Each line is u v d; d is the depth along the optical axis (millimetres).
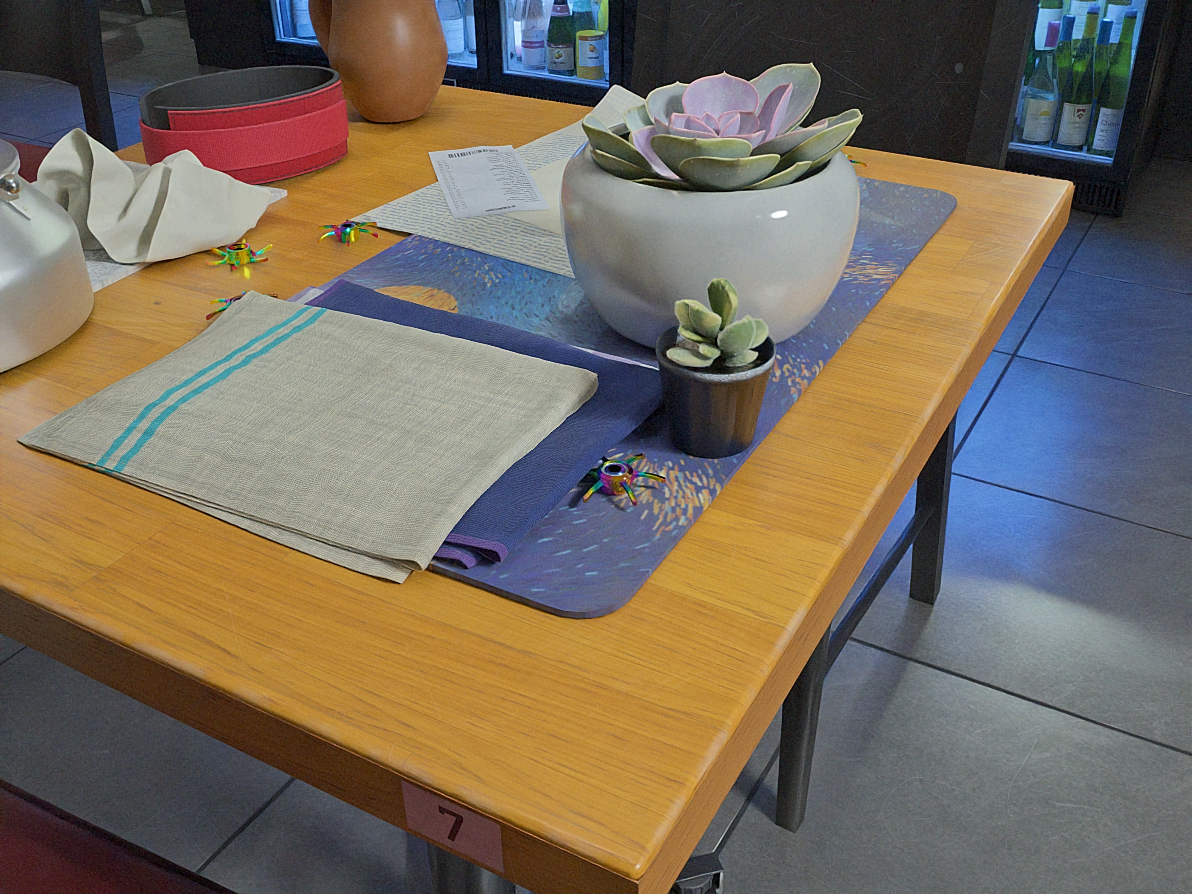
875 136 1325
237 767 1387
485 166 901
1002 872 1250
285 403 570
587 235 602
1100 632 1571
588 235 601
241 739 442
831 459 554
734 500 526
